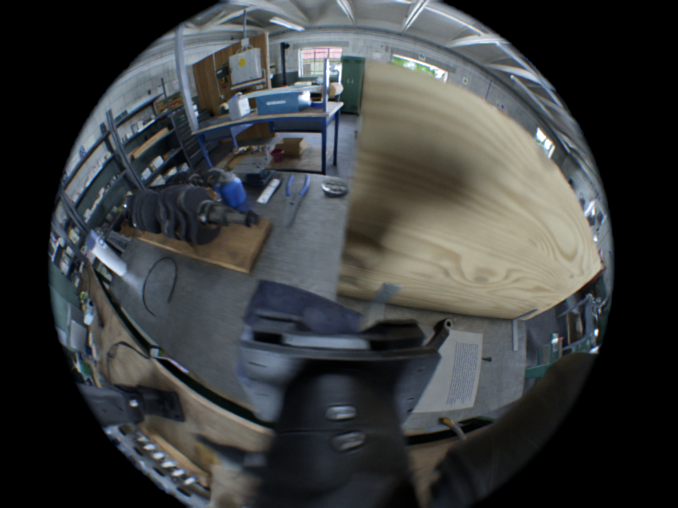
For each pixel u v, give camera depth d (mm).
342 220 469
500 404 201
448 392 253
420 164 106
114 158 700
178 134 1535
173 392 193
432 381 271
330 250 421
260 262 399
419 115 75
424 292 279
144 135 1094
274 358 70
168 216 325
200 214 308
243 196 498
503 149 65
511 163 69
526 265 145
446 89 52
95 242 188
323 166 1544
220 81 1476
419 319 341
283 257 408
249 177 550
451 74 1868
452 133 76
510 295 220
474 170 91
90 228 632
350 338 85
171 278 364
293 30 1481
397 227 169
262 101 1006
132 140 903
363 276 274
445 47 1127
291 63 2598
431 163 102
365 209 159
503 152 66
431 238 168
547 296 179
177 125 1466
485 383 247
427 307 337
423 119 76
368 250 213
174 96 1140
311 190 531
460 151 85
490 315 320
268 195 505
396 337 91
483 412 205
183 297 342
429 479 112
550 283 146
